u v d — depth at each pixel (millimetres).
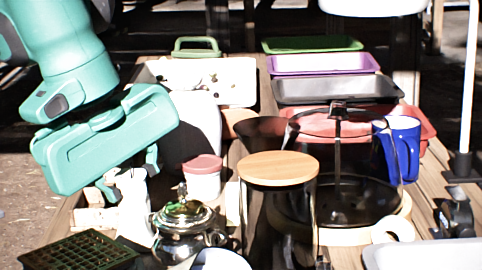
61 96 864
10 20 877
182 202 881
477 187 1168
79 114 4612
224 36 5479
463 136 1174
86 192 1132
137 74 1801
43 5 835
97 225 1063
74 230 1064
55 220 1106
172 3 9169
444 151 1331
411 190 1166
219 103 1673
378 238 959
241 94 1740
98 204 1138
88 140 913
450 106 4502
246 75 1918
